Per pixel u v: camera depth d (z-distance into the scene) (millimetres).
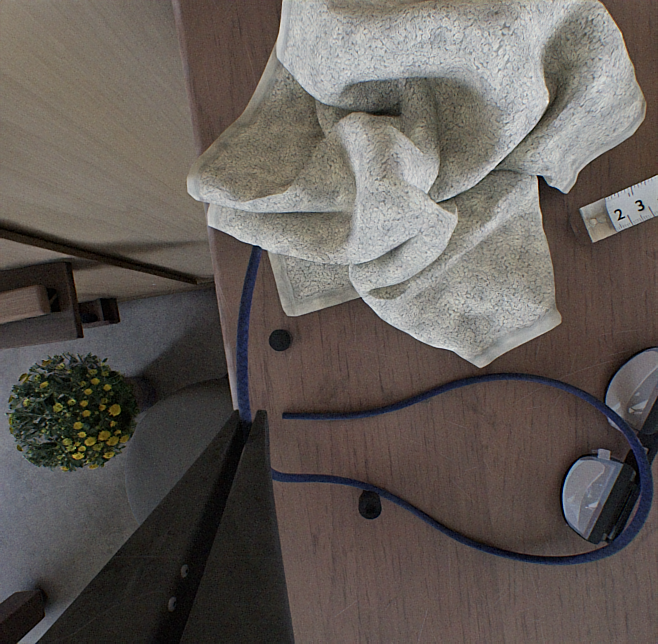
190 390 549
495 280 167
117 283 926
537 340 189
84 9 216
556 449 192
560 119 136
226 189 166
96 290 982
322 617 213
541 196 185
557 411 191
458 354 186
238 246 204
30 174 386
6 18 216
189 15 199
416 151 140
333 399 204
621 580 193
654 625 192
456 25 117
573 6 123
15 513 1444
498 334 178
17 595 1402
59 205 468
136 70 264
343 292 195
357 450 204
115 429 1048
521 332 174
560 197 184
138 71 265
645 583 191
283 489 211
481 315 174
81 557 1424
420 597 206
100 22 224
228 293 207
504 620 201
